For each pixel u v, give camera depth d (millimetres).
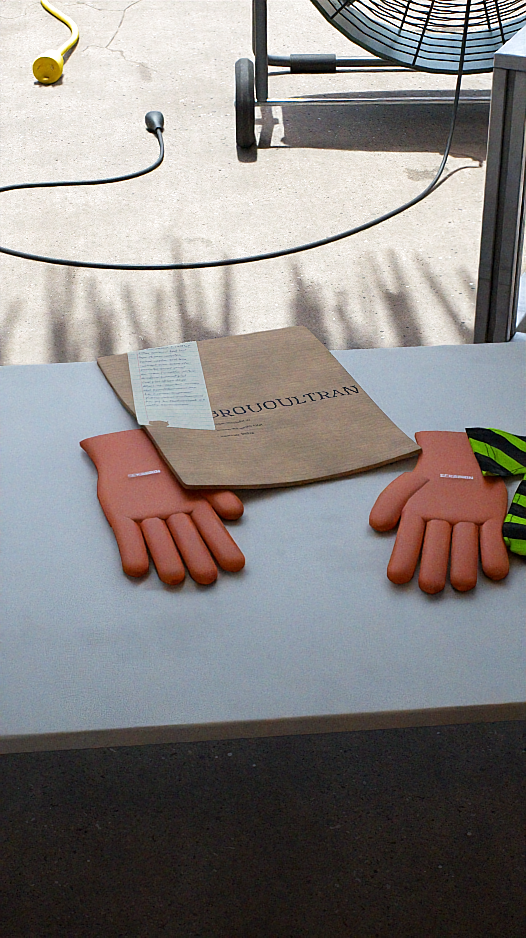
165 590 1189
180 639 1138
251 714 1067
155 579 1201
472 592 1186
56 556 1228
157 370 1483
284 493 1305
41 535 1253
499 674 1102
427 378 1477
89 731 1053
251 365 1491
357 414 1410
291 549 1235
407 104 2718
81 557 1227
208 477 1295
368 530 1258
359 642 1134
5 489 1312
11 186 2574
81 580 1201
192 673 1105
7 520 1272
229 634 1143
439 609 1168
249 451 1352
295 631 1145
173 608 1170
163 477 1307
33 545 1241
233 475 1307
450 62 2821
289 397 1437
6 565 1218
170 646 1131
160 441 1344
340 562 1220
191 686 1092
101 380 1475
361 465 1332
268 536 1251
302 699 1080
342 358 1512
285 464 1336
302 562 1220
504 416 1415
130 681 1097
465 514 1254
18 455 1359
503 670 1106
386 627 1149
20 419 1413
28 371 1491
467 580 1182
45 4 3496
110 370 1483
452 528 1248
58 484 1319
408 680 1097
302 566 1216
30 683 1096
